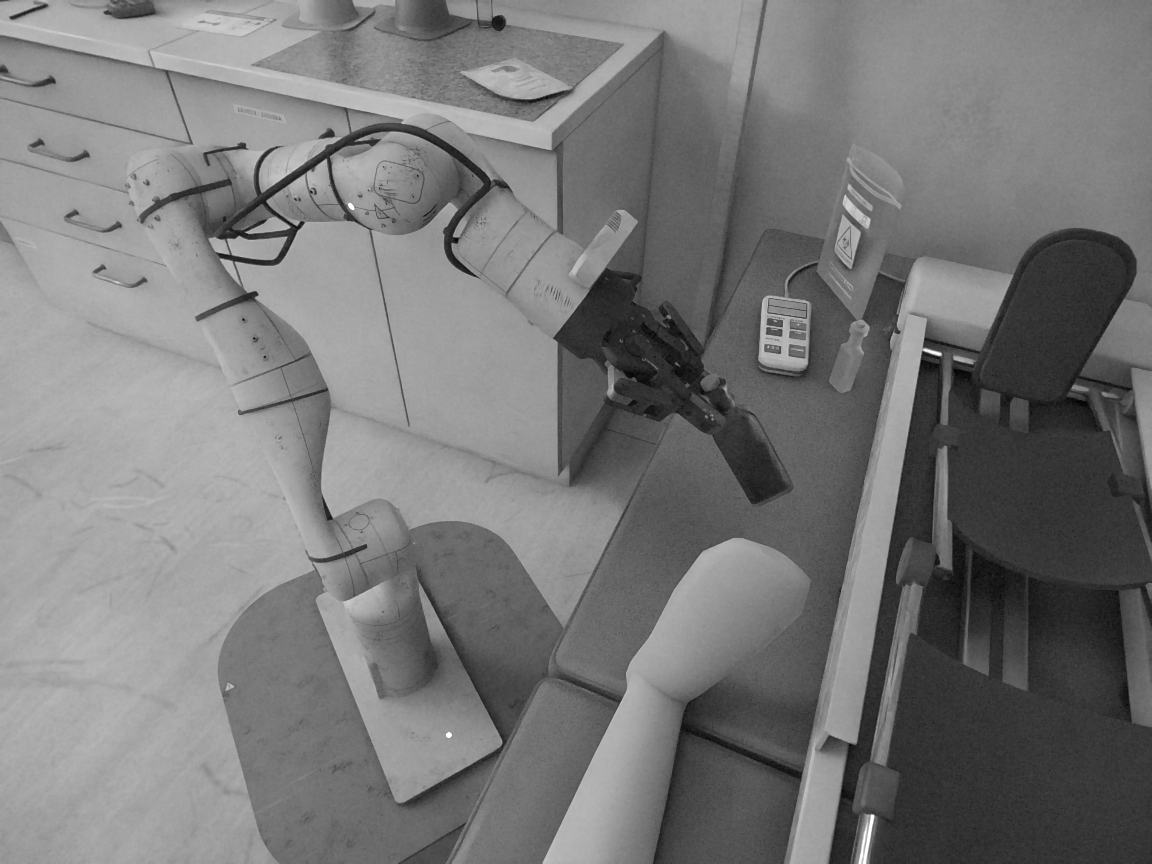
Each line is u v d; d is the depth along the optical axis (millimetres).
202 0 1466
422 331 1478
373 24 1380
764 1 1214
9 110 1549
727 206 1461
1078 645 765
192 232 733
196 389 1942
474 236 589
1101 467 814
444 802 950
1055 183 1296
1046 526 760
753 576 568
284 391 780
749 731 696
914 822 551
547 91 1144
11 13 1390
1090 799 565
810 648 758
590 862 544
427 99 1134
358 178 575
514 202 602
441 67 1230
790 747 686
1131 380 937
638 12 1389
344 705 1038
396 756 980
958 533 708
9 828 1196
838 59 1306
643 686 662
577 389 1545
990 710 607
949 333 1022
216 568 1551
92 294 1890
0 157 1669
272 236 749
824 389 1041
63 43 1335
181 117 1365
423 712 1023
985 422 901
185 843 1184
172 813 1215
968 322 1004
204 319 768
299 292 1553
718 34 1358
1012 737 596
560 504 1687
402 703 1031
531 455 1594
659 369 615
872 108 1335
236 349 766
